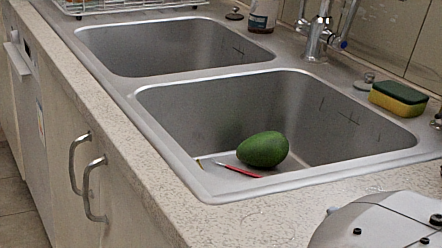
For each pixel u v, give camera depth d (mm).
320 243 206
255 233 577
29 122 1685
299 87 994
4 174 2398
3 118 2392
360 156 883
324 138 958
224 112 997
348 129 899
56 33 1153
